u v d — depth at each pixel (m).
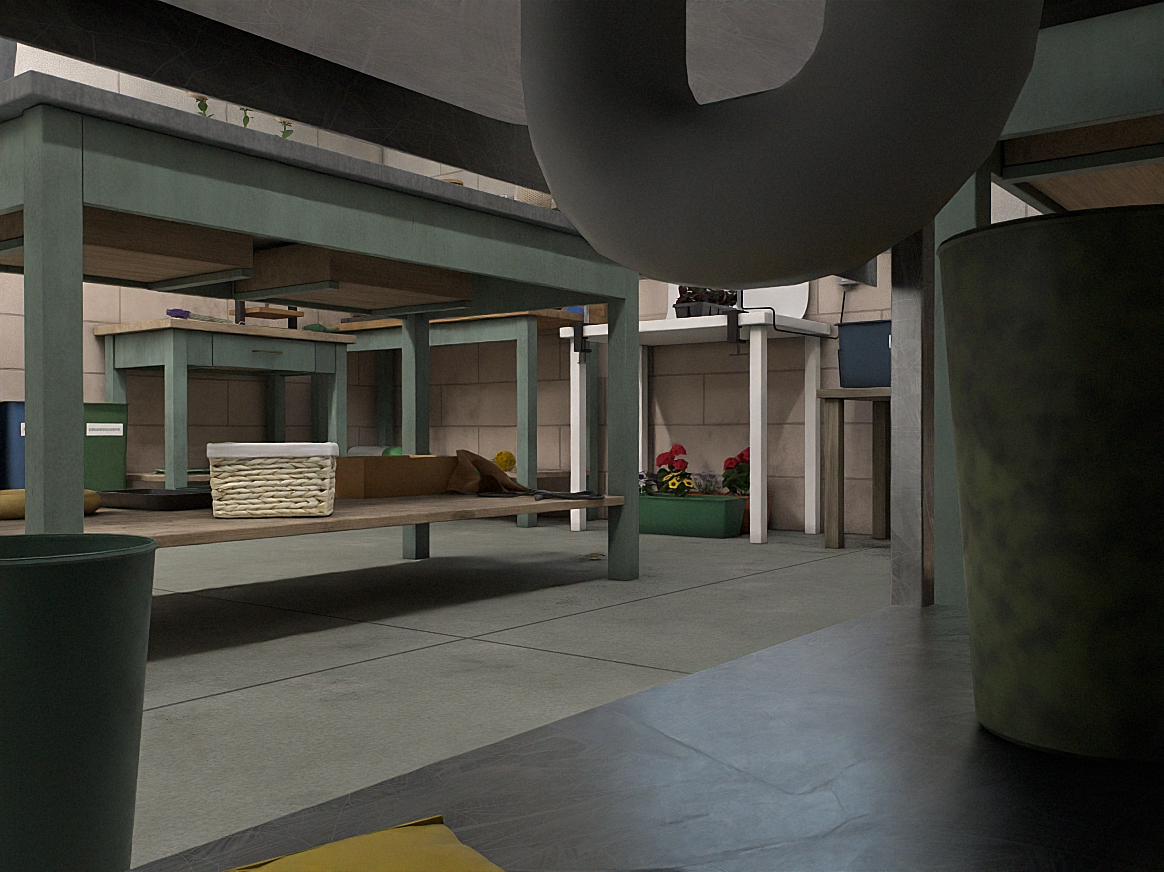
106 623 0.735
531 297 2.957
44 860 0.712
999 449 0.608
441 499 2.602
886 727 0.652
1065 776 0.559
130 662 0.762
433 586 2.640
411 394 3.207
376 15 0.434
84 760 0.728
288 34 0.454
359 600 2.420
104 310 4.353
